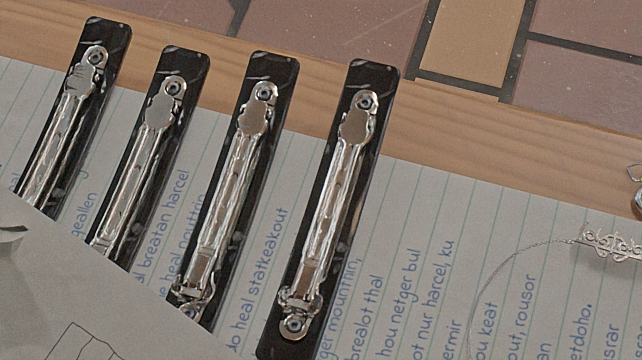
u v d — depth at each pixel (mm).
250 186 368
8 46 413
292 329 339
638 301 344
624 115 1305
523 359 336
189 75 385
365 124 367
